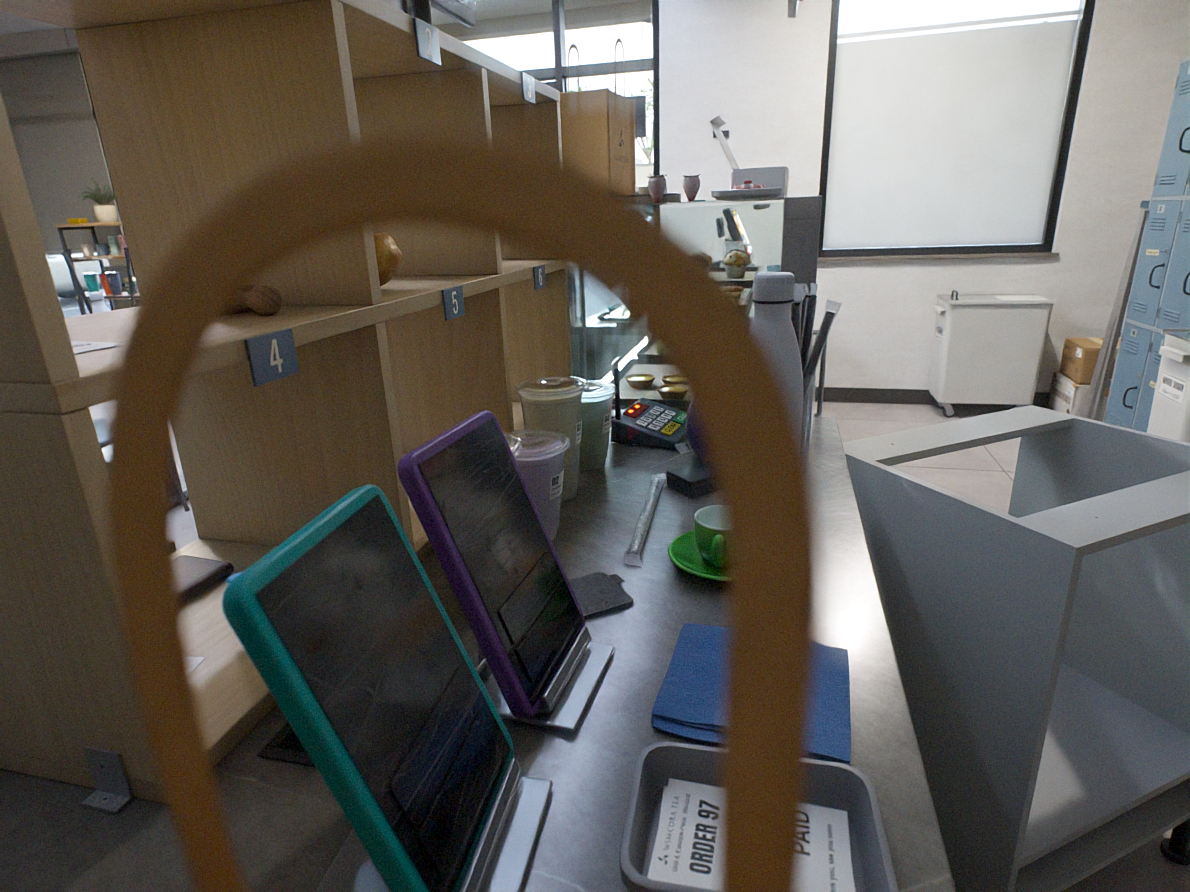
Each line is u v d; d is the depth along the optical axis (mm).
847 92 4182
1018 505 1667
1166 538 1384
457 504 512
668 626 659
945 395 4190
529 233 68
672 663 596
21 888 424
